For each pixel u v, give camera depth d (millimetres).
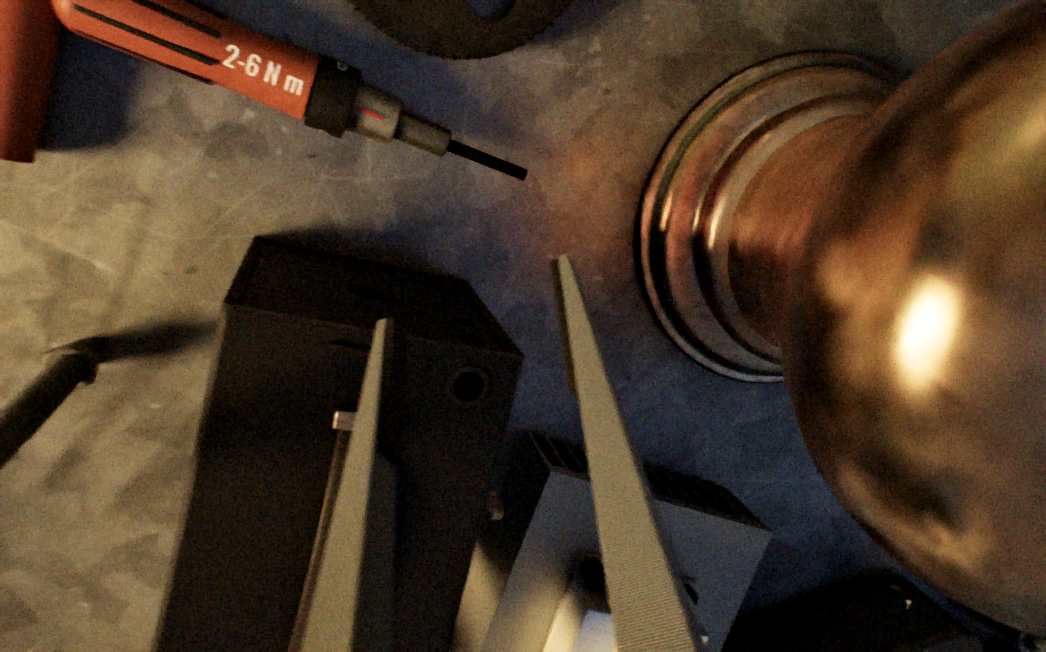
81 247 324
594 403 124
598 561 365
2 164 311
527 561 360
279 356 239
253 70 298
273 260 307
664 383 405
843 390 211
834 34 375
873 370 202
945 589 230
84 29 287
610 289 383
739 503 413
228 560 253
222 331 234
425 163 346
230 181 330
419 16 313
